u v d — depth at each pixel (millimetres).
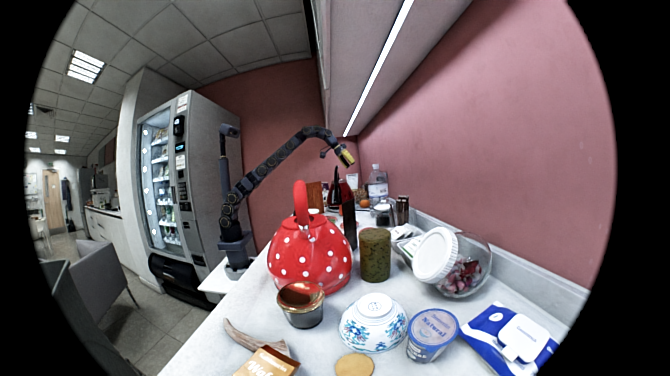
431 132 461
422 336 103
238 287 321
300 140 759
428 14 213
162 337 410
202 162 1072
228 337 161
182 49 1049
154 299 775
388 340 138
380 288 291
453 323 100
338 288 307
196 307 912
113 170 1667
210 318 196
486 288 162
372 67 468
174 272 856
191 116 949
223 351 127
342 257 320
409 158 646
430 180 499
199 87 1851
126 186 933
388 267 320
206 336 147
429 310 140
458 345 88
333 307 256
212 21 886
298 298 220
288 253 304
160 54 947
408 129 619
